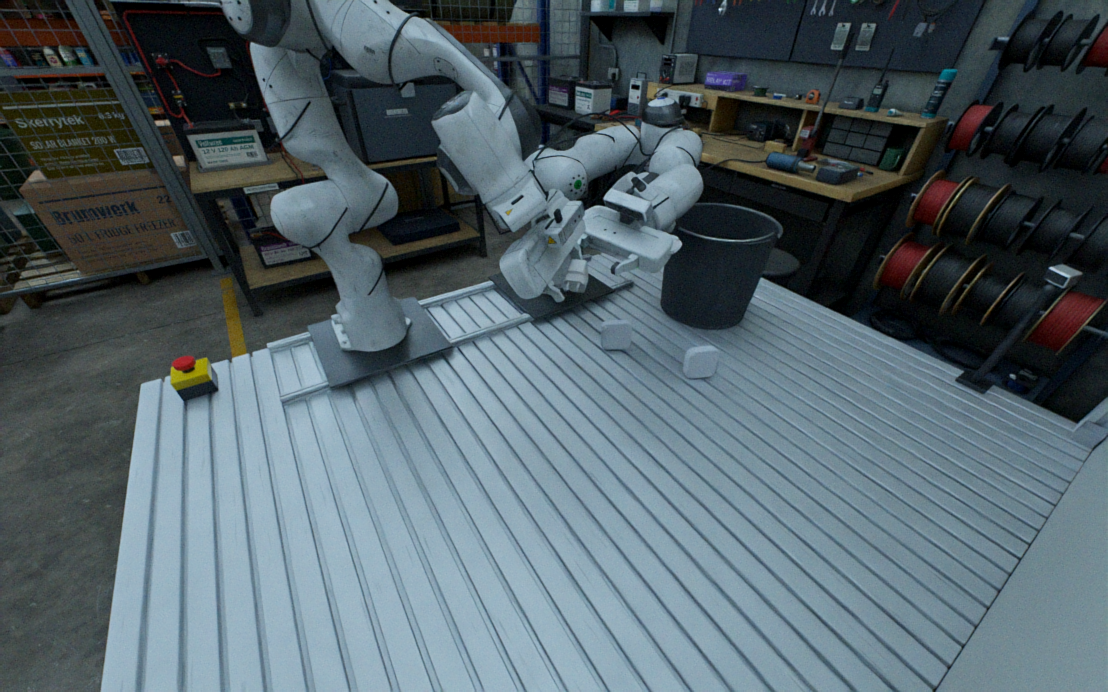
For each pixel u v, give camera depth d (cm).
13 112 239.5
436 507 75.8
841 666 58.0
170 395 96.9
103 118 258.4
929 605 64.3
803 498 78.5
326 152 82.3
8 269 279.9
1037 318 203.5
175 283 295.3
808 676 57.1
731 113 283.1
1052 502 78.8
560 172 104.7
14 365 224.6
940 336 229.3
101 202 264.1
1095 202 177.6
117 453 181.0
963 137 182.3
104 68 230.8
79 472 173.2
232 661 57.3
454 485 79.5
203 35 230.5
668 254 75.4
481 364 107.5
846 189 188.7
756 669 57.8
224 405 94.7
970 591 66.1
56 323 255.3
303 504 75.9
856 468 84.4
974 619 62.9
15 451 180.9
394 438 88.1
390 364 102.7
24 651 124.6
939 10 188.6
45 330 249.5
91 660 123.2
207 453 84.3
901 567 69.2
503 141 59.5
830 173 192.4
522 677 56.4
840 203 193.7
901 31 207.8
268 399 96.4
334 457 84.1
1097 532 52.9
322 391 98.2
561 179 105.1
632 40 335.5
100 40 224.5
